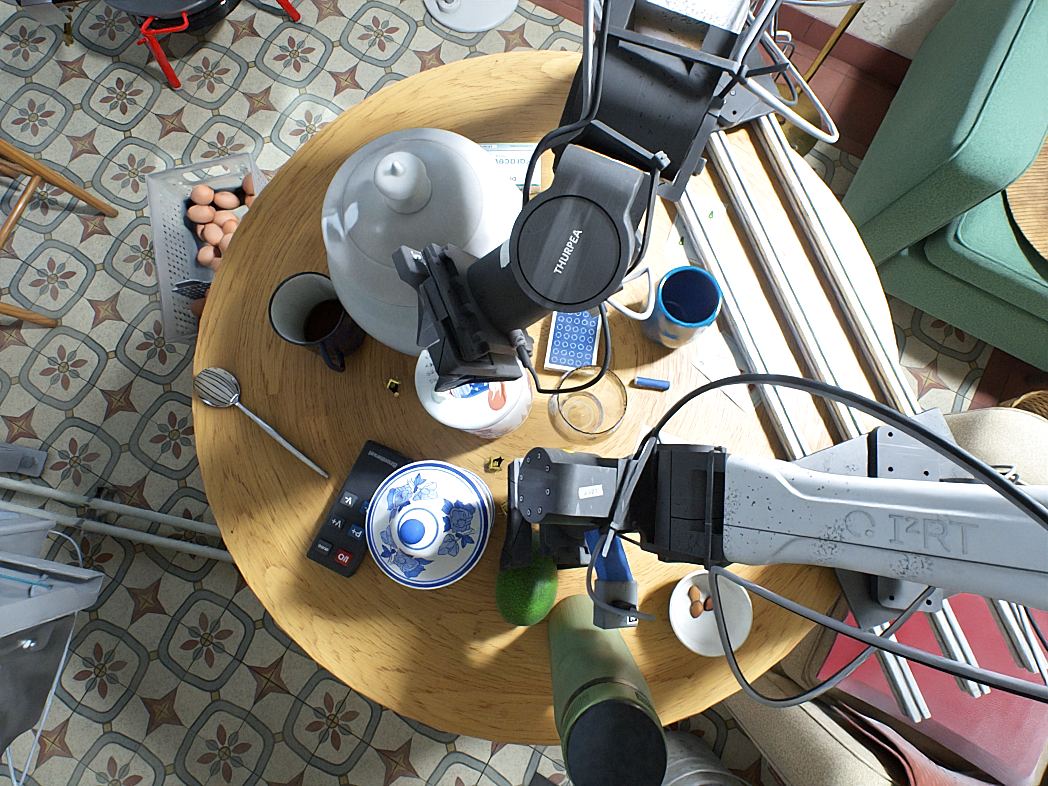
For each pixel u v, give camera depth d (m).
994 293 1.016
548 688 0.527
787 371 0.584
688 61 0.234
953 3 1.244
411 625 0.538
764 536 0.262
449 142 0.414
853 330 0.588
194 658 1.224
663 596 0.542
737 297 0.578
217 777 1.179
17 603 0.585
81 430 1.320
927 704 0.719
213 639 1.231
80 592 0.703
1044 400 1.226
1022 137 0.789
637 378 0.572
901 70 1.437
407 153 0.359
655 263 0.607
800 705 0.818
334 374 0.586
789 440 0.550
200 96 1.488
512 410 0.464
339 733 1.194
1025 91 0.802
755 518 0.267
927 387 1.328
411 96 0.648
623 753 0.296
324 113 1.476
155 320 1.370
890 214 0.988
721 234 0.613
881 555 0.221
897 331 1.355
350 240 0.393
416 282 0.313
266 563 0.550
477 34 1.519
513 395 0.442
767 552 0.259
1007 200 0.944
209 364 0.588
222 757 1.186
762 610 0.539
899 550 0.214
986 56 0.871
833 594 0.542
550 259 0.216
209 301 0.602
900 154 1.010
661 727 0.302
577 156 0.200
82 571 0.694
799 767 0.738
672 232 0.612
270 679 1.215
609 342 0.274
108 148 1.460
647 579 0.545
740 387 0.579
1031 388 1.326
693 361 0.586
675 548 0.304
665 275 0.504
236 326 0.596
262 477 0.566
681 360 0.586
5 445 1.288
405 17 1.531
